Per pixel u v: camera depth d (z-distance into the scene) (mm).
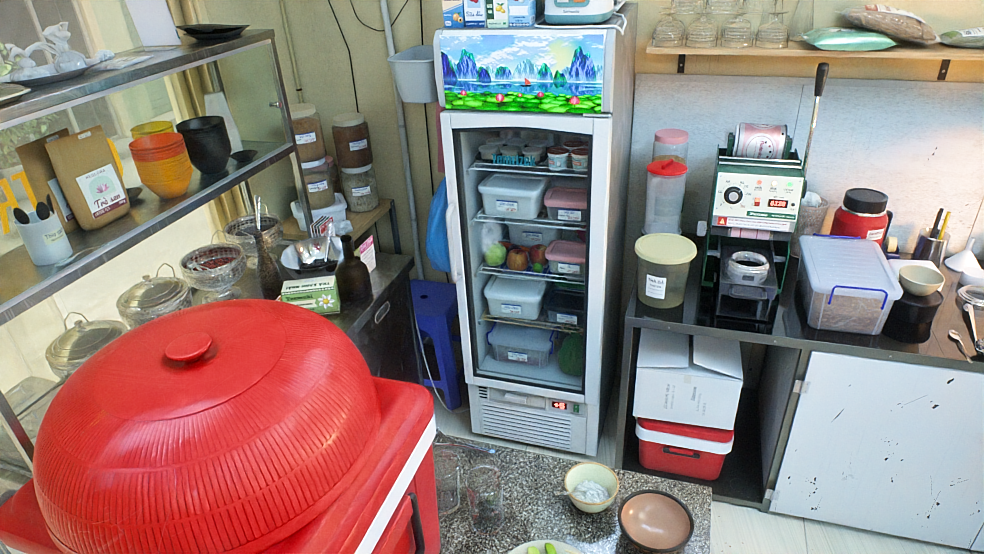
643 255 1853
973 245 2051
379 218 2796
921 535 1944
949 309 1827
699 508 1286
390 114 2517
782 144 1855
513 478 1385
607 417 2577
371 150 2631
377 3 2301
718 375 1966
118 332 1613
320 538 791
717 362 1981
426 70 1772
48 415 824
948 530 1902
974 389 1649
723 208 1835
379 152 2623
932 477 1826
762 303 1897
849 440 1854
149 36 1735
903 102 1910
